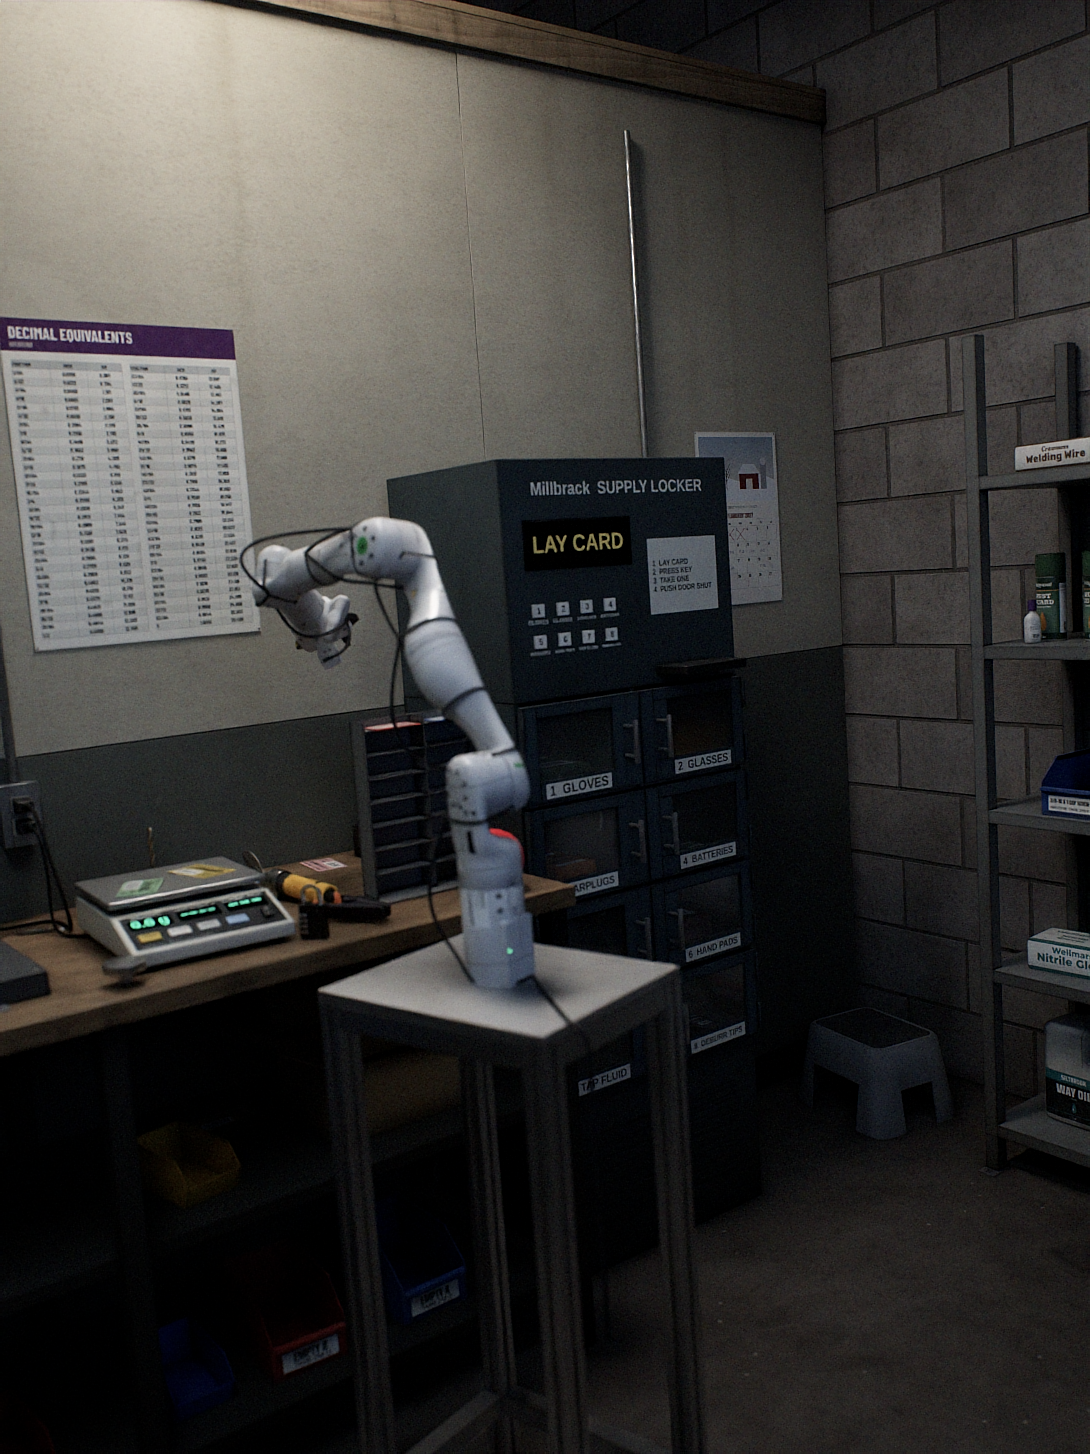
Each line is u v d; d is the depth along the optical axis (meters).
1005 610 3.407
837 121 3.630
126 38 2.514
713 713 3.035
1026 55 3.174
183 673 2.650
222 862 2.401
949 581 3.530
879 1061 3.383
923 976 3.768
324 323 2.795
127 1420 2.209
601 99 3.206
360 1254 1.941
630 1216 2.874
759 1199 3.103
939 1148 3.300
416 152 2.906
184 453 2.624
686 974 2.906
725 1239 2.932
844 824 3.895
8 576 2.438
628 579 2.771
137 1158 1.994
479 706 1.910
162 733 2.631
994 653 2.979
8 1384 2.334
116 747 2.577
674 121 3.350
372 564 1.997
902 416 3.583
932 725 3.634
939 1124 3.435
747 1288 2.731
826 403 3.748
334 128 2.784
